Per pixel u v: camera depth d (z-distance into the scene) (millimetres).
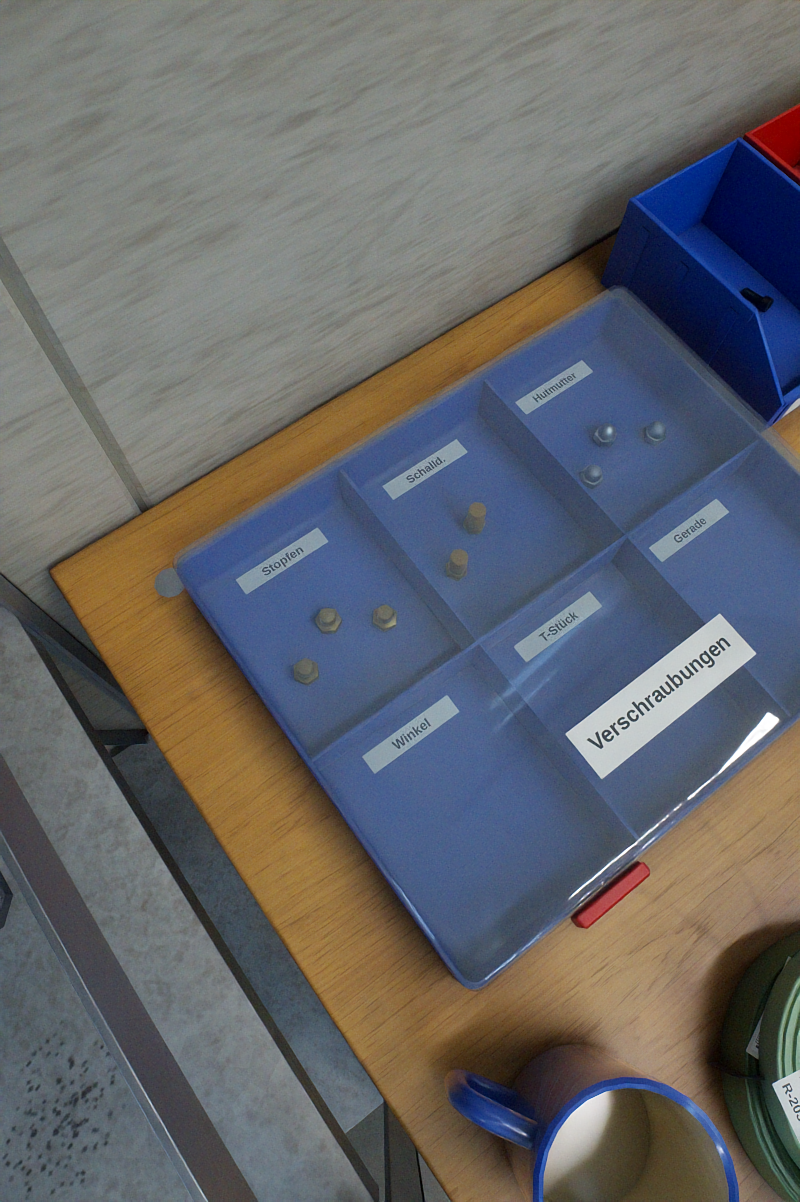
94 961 219
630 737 396
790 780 445
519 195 486
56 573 479
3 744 422
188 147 319
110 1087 366
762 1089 363
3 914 386
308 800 435
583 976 406
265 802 434
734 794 441
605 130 486
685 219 566
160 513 495
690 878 425
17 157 279
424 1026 397
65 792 414
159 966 385
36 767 418
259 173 352
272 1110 365
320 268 427
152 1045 218
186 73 293
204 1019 378
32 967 384
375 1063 390
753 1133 360
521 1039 395
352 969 405
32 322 343
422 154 406
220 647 465
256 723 450
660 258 507
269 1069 371
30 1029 374
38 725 426
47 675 436
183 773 439
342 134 363
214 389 454
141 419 435
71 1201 349
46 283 329
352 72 339
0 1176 352
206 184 339
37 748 422
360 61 337
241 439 511
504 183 467
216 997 381
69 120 280
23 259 313
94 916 393
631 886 374
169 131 308
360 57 335
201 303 394
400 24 334
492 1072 390
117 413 419
